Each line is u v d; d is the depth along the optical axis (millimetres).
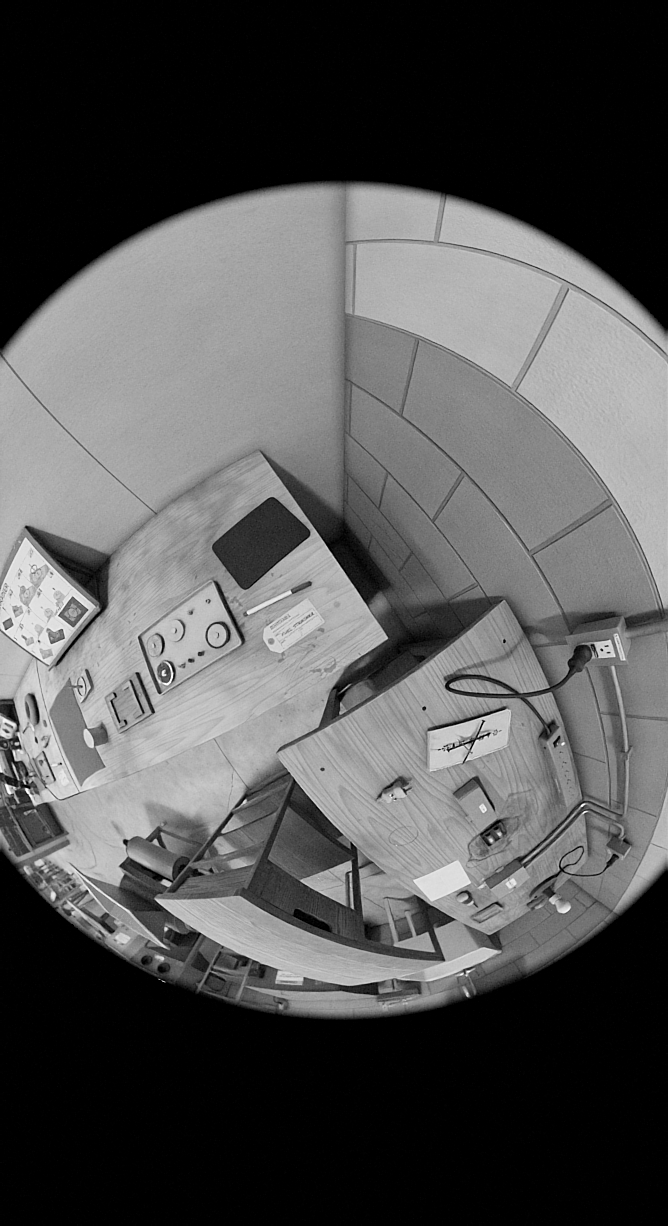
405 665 1077
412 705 406
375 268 121
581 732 335
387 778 372
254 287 142
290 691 431
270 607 468
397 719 400
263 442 555
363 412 520
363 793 365
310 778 373
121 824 881
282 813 634
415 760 380
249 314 201
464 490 417
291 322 256
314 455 714
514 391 186
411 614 1130
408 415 404
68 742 355
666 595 107
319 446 685
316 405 522
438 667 421
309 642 453
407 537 756
